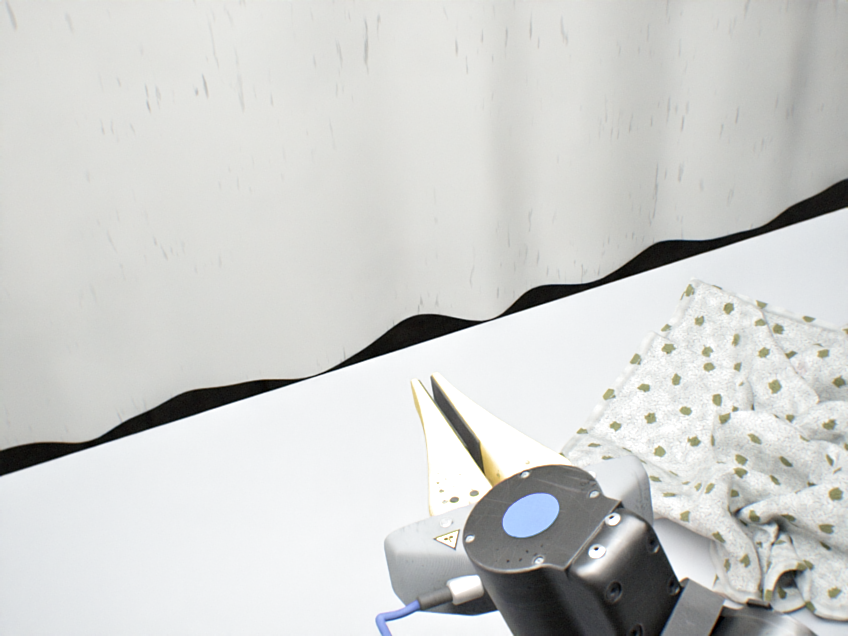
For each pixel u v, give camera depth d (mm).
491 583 708
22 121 1136
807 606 1260
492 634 1277
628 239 1449
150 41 1123
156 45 1127
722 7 1277
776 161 1432
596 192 1377
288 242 1290
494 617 1285
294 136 1214
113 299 1295
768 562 1270
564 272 1450
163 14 1108
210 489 1359
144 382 1378
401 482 1356
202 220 1261
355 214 1311
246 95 1170
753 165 1424
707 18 1286
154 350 1359
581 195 1375
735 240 1786
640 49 1284
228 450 1379
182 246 1279
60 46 1107
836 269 1459
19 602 1308
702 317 1412
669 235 1481
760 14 1292
